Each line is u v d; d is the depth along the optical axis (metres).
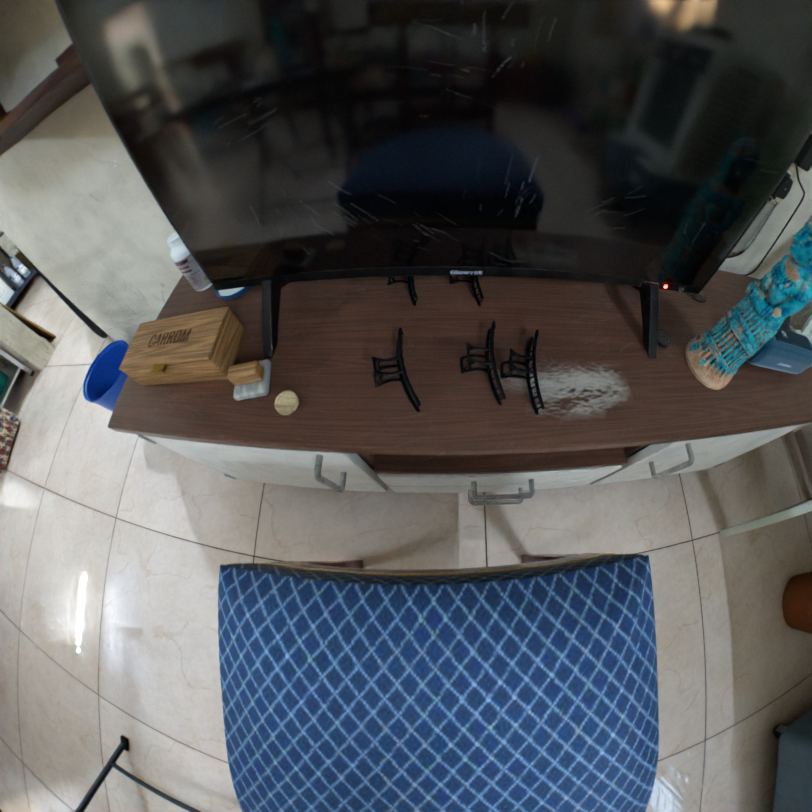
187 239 0.282
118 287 0.558
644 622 0.212
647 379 0.370
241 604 0.213
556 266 0.355
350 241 0.319
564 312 0.423
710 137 0.191
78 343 0.976
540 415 0.343
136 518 0.638
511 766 0.142
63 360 0.921
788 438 0.808
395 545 0.682
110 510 0.632
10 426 0.654
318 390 0.353
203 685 0.440
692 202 0.256
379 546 0.679
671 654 0.516
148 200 0.391
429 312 0.416
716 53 0.127
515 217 0.297
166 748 0.307
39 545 0.500
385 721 0.166
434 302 0.425
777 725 0.319
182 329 0.335
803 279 0.206
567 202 0.278
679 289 0.372
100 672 0.364
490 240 0.324
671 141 0.205
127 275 0.532
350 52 0.157
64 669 0.317
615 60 0.155
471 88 0.187
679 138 0.201
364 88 0.183
